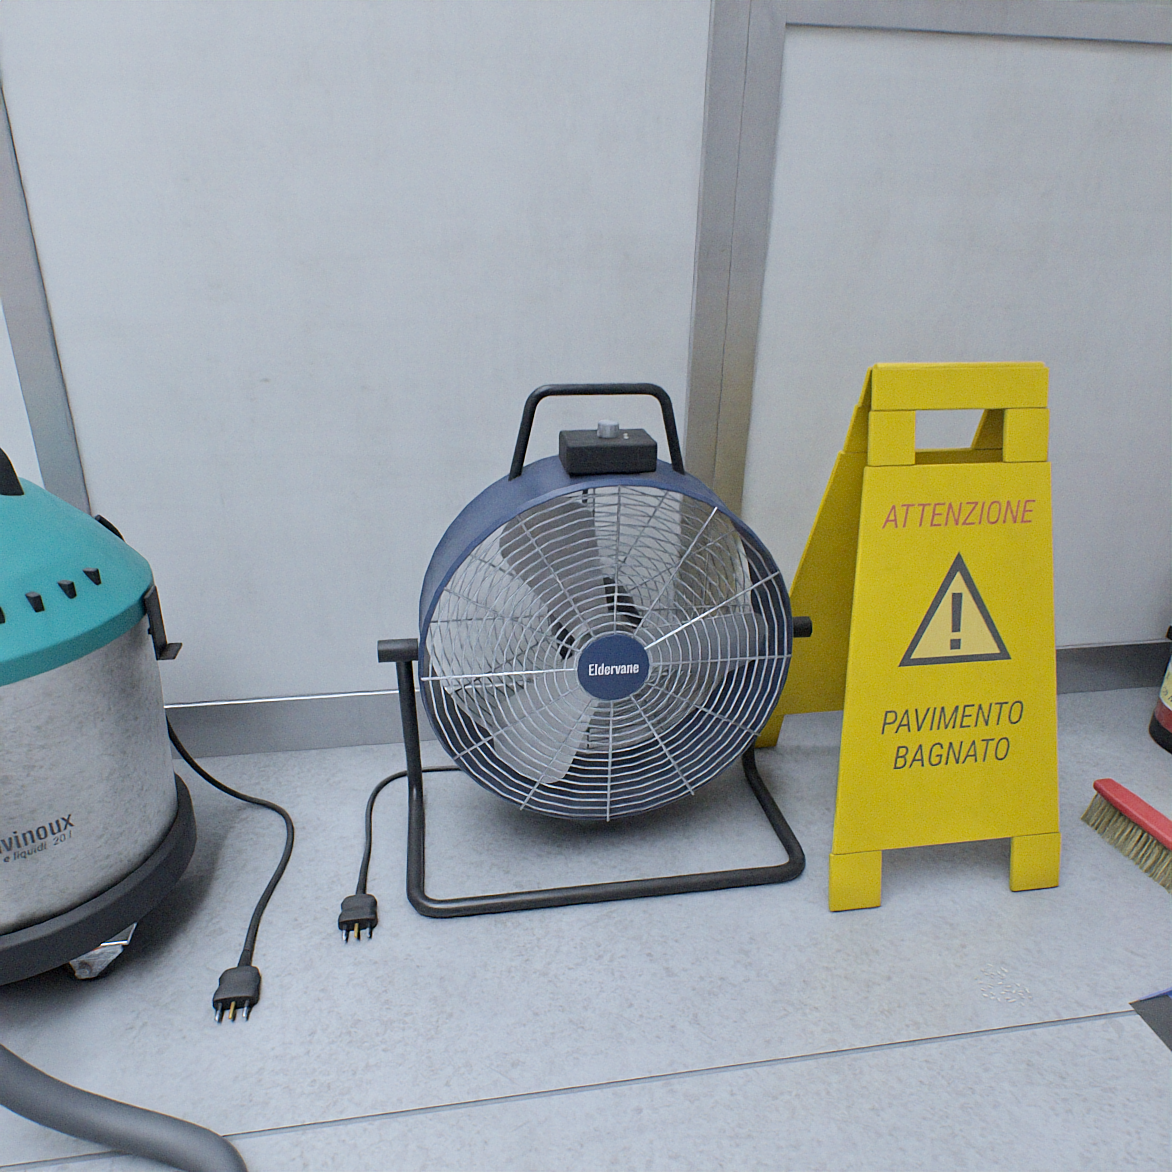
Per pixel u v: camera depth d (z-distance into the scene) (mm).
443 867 1087
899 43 1077
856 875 1025
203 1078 820
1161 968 960
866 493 966
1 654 732
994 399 976
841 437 1268
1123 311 1262
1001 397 977
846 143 1112
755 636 1075
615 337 1160
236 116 995
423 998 907
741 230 1121
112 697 837
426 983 925
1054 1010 907
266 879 1063
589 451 936
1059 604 1445
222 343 1086
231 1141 766
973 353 1250
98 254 1027
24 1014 881
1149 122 1164
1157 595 1471
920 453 1040
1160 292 1260
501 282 1110
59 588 784
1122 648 1493
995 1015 900
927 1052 859
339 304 1090
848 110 1098
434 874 1076
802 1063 845
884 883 1075
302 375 1115
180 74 972
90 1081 815
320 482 1172
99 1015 882
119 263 1034
